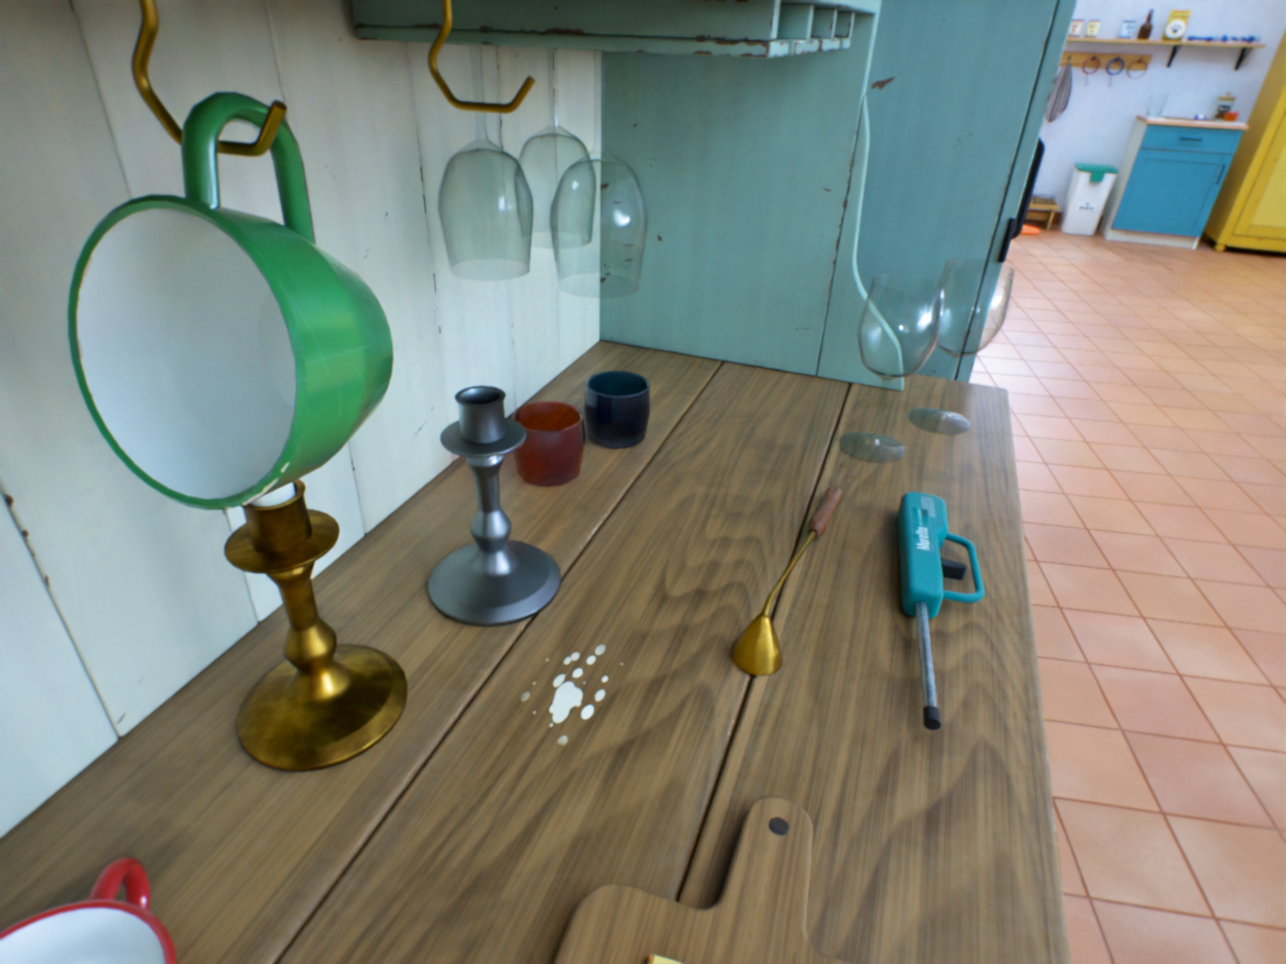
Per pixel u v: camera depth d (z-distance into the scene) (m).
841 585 0.562
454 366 0.667
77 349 0.225
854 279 0.828
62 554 0.371
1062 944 0.345
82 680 0.395
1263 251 5.331
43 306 0.339
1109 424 2.872
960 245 0.995
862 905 0.357
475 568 0.532
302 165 0.233
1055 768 1.515
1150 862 1.348
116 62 0.346
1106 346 3.597
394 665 0.470
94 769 0.409
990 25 0.874
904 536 0.582
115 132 0.353
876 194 1.002
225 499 0.219
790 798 0.406
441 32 0.317
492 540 0.516
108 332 0.232
